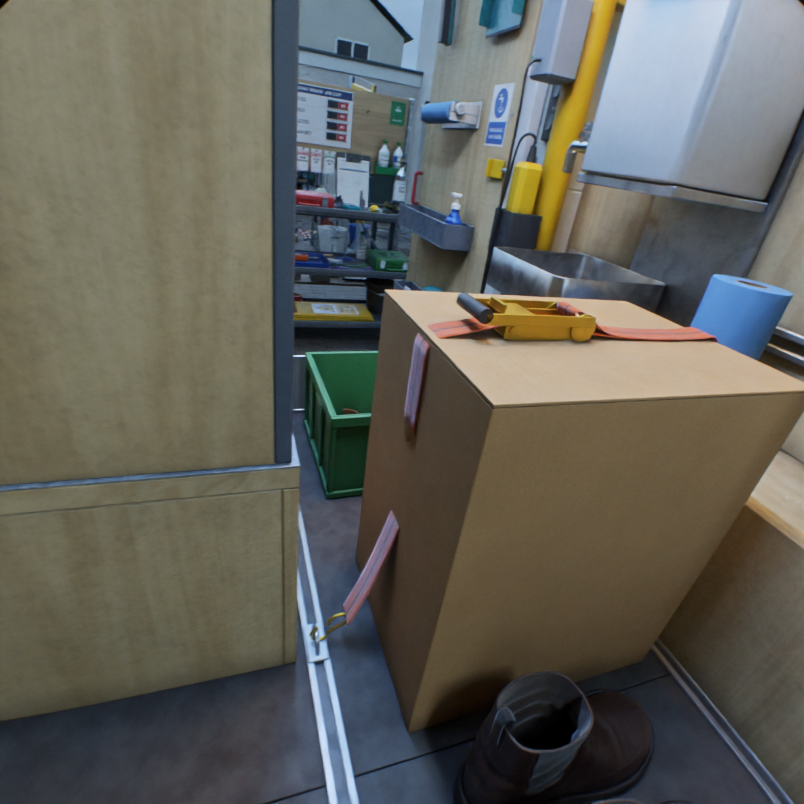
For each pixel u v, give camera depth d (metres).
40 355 0.354
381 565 0.607
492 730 0.446
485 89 1.418
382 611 0.674
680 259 0.913
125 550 0.465
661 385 0.428
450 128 1.657
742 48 0.600
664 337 0.558
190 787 0.509
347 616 0.656
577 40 0.896
